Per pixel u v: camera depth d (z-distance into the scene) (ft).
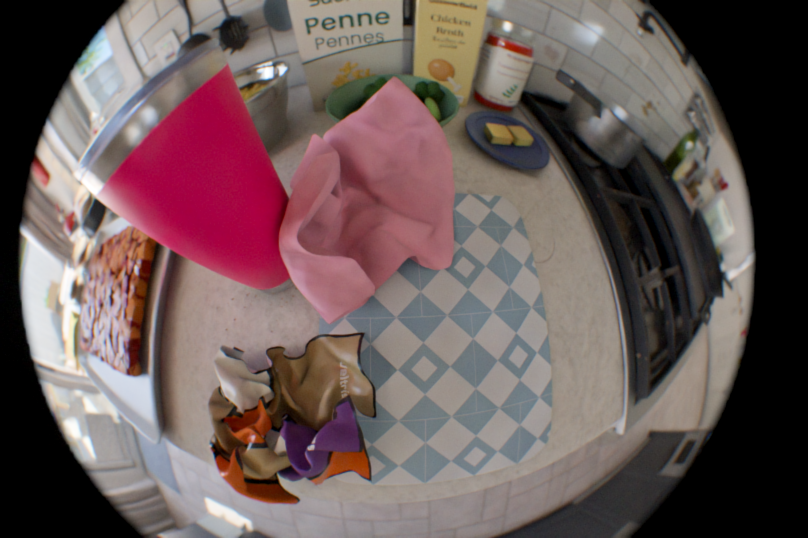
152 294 0.573
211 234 0.267
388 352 0.507
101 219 0.817
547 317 0.535
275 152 0.829
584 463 1.962
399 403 0.457
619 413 0.360
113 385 0.370
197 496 1.631
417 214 0.569
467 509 2.006
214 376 0.480
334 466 0.379
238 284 0.596
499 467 0.363
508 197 0.703
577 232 0.647
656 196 0.633
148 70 0.484
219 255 0.312
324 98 0.885
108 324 0.421
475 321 0.529
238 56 0.793
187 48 0.486
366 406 0.419
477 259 0.596
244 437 0.315
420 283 0.573
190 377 0.469
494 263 0.590
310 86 0.807
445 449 0.403
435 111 0.678
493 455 0.382
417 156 0.531
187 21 0.353
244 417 0.384
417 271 0.586
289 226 0.346
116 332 0.417
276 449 0.323
